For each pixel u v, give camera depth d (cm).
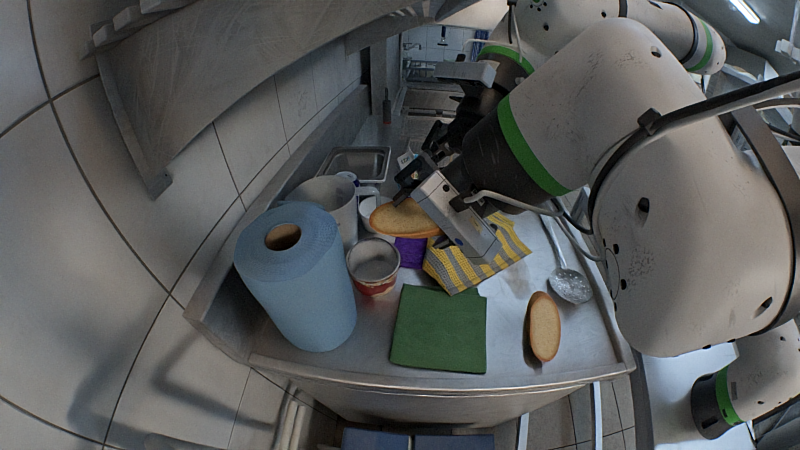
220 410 29.5
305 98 57.9
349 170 71.2
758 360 14.5
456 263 50.2
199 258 29.1
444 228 22.9
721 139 6.3
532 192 20.2
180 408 21.5
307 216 32.1
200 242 29.4
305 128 60.7
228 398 32.2
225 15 11.1
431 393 34.1
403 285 46.4
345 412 62.2
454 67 30.8
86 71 9.0
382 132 100.4
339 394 42.5
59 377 7.0
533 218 63.6
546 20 24.0
